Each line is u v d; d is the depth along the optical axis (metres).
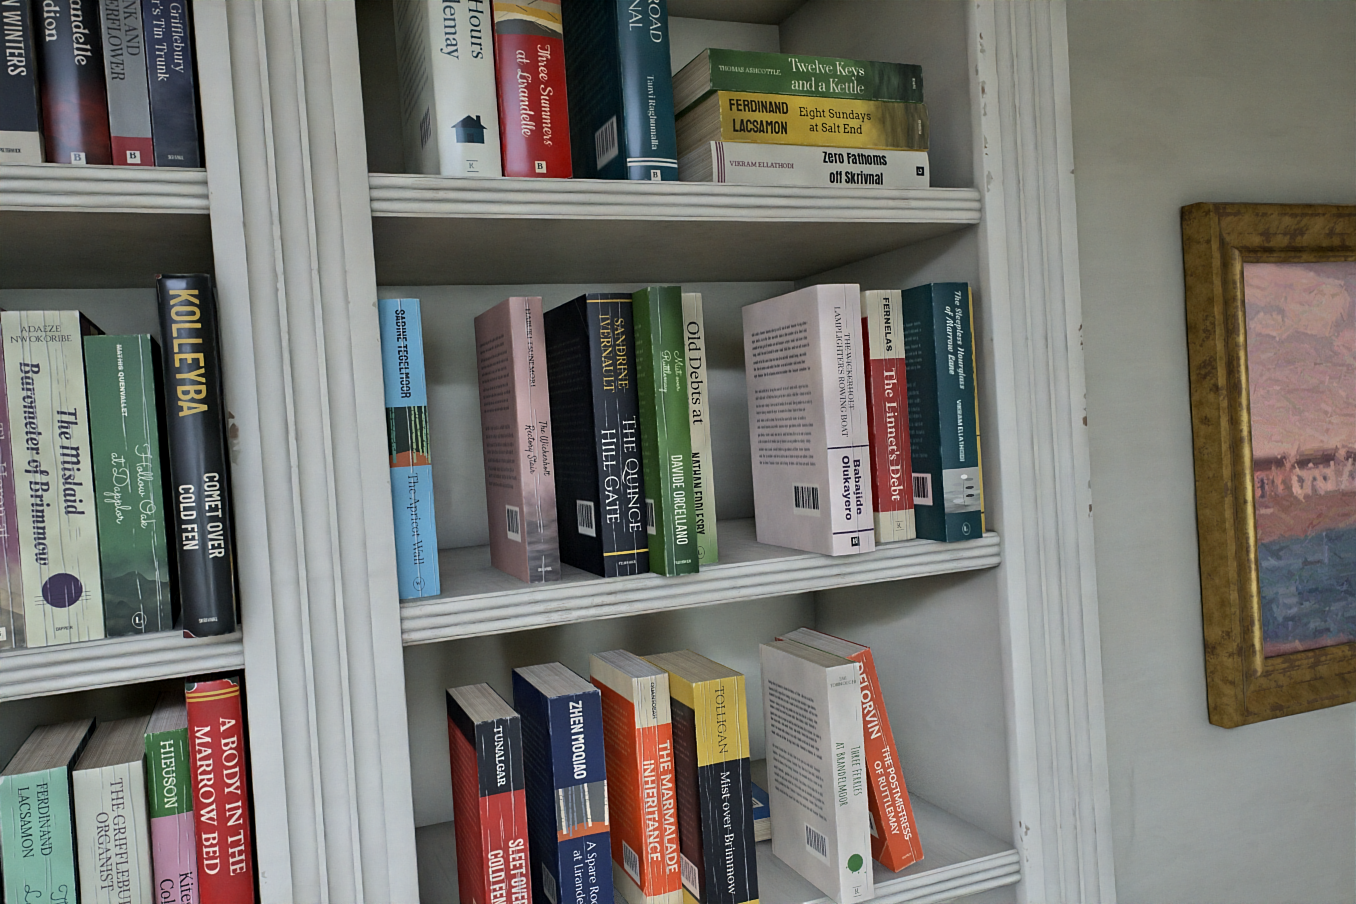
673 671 0.786
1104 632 1.329
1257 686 1.385
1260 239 1.389
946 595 0.938
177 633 0.642
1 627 0.622
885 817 0.838
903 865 0.844
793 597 1.155
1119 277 1.338
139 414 0.644
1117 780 1.335
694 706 0.744
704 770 0.746
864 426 0.796
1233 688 1.353
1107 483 1.331
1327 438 1.450
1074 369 0.883
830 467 0.786
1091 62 1.322
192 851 0.671
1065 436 0.884
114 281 0.877
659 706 0.779
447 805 1.017
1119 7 1.338
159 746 0.663
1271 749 1.432
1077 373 0.884
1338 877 1.477
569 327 0.787
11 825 0.616
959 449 0.826
